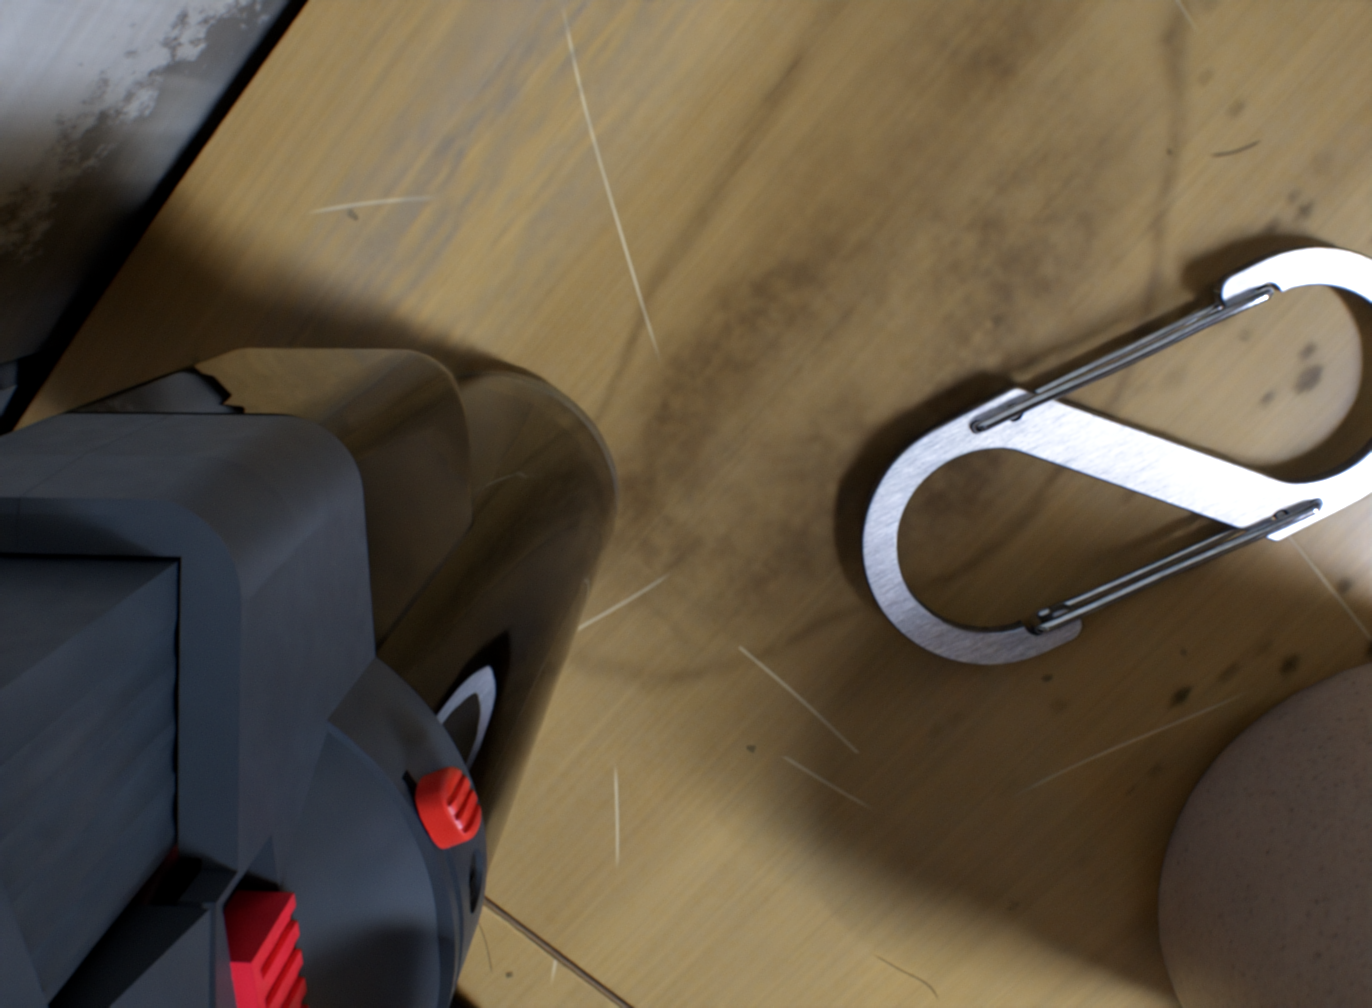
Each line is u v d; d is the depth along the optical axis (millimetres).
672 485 181
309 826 68
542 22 164
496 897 202
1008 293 171
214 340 178
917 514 181
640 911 202
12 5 112
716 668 189
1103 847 195
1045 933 200
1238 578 182
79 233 164
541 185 170
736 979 205
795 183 168
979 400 176
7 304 160
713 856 198
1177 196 167
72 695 50
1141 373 174
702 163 168
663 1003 207
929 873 198
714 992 206
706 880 200
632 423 179
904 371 175
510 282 174
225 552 60
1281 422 175
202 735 60
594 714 192
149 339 178
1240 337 172
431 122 168
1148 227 168
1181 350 173
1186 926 173
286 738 66
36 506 60
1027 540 181
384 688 80
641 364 176
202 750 60
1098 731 190
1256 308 171
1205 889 169
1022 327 173
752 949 203
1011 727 190
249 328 177
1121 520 180
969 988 204
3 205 139
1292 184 166
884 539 176
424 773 78
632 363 176
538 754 194
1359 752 158
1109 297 171
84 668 51
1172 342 165
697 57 164
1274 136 164
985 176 167
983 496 180
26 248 153
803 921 201
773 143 167
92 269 177
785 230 170
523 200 170
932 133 166
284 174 171
